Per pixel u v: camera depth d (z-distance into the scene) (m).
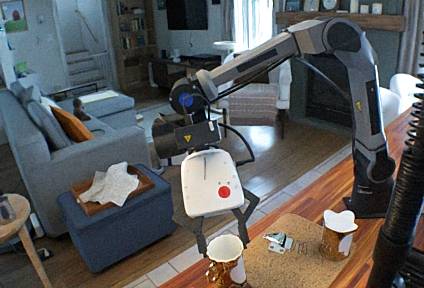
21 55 4.500
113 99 3.458
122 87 5.790
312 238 0.570
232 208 0.491
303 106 3.544
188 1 4.674
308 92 3.431
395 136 0.986
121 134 2.022
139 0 5.561
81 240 1.482
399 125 1.074
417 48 2.442
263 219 0.643
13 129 1.800
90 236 1.509
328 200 0.687
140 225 1.713
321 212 0.649
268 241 0.573
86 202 1.634
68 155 1.775
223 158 0.514
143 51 5.958
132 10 5.360
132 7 5.515
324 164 2.679
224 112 3.228
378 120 0.532
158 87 5.641
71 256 1.779
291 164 2.717
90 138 2.029
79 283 1.580
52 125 1.813
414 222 0.240
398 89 1.561
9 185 2.619
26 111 2.220
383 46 2.571
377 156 0.545
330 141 3.111
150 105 4.682
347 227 0.493
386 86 2.673
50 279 1.600
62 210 1.635
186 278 0.507
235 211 0.491
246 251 0.553
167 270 1.667
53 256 1.776
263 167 2.701
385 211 0.616
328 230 0.489
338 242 0.492
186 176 0.509
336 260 0.506
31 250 1.315
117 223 1.602
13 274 1.621
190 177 0.507
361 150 0.591
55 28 4.736
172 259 1.746
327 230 0.492
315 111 3.440
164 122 0.526
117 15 5.096
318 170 2.587
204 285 0.491
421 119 0.213
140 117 4.010
